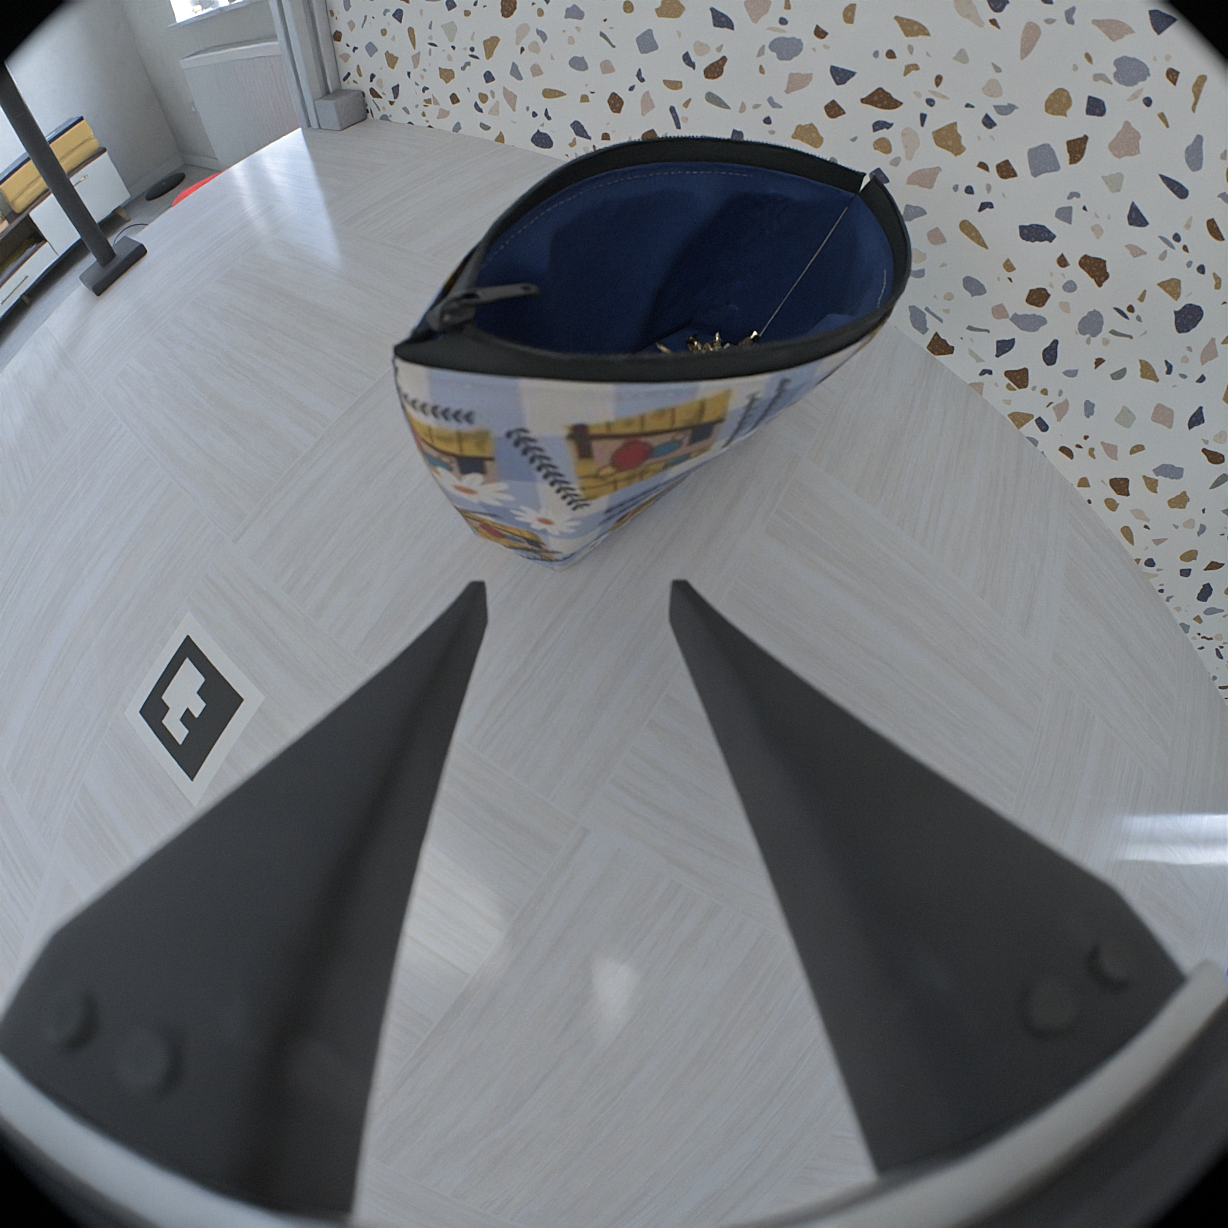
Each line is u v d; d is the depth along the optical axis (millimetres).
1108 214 125
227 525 186
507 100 259
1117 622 247
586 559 204
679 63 190
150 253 232
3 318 990
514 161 291
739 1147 136
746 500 222
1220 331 114
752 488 224
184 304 219
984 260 202
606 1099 141
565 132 272
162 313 215
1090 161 110
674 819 179
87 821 136
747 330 233
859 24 121
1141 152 84
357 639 182
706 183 139
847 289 157
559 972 157
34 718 141
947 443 257
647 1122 138
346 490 198
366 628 184
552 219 120
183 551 179
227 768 159
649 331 219
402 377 89
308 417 206
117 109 807
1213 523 191
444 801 170
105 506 177
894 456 245
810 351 100
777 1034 156
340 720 52
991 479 256
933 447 254
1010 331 227
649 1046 151
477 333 83
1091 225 137
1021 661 222
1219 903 197
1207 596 227
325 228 249
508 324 147
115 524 176
